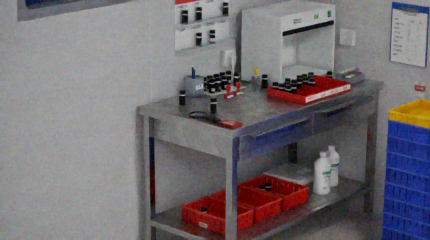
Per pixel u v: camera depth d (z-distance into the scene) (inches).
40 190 190.74
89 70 194.02
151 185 207.33
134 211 210.20
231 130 188.60
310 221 229.58
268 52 215.51
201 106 203.28
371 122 223.97
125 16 198.13
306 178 228.47
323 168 221.00
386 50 222.64
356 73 221.13
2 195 184.35
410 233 206.54
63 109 191.13
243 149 192.21
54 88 188.58
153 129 204.71
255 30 216.56
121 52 199.17
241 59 220.75
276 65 214.84
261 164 237.86
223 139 193.42
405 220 206.85
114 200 205.40
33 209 190.35
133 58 201.83
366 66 226.91
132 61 201.78
